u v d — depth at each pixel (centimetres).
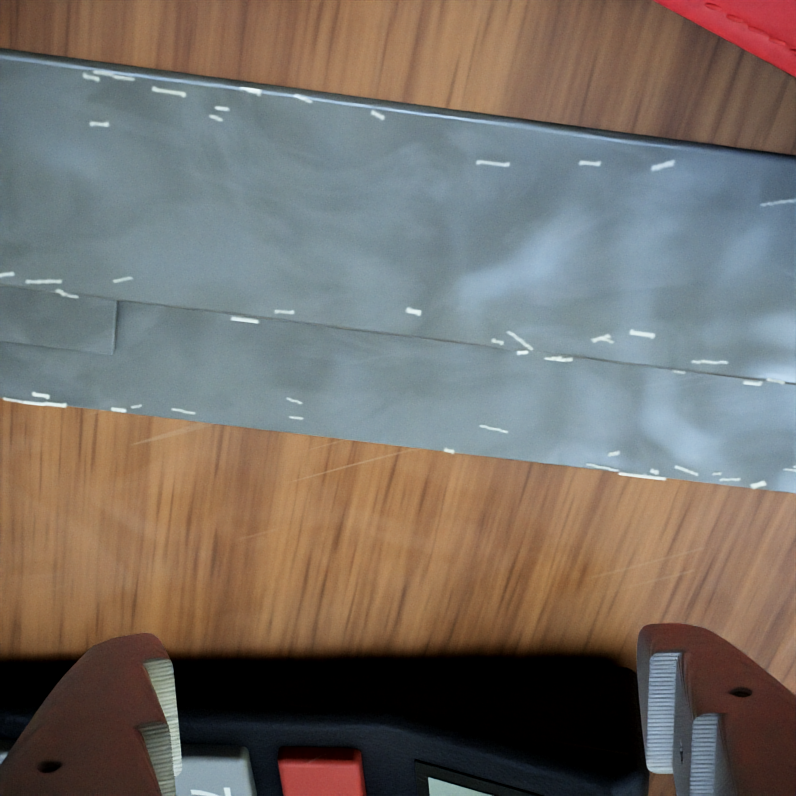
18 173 29.5
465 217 29.8
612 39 27.5
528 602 40.2
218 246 30.4
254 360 35.3
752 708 15.0
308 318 31.4
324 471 37.5
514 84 28.1
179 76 28.1
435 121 28.5
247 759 41.4
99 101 28.5
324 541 39.0
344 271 30.7
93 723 15.1
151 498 38.2
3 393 36.1
